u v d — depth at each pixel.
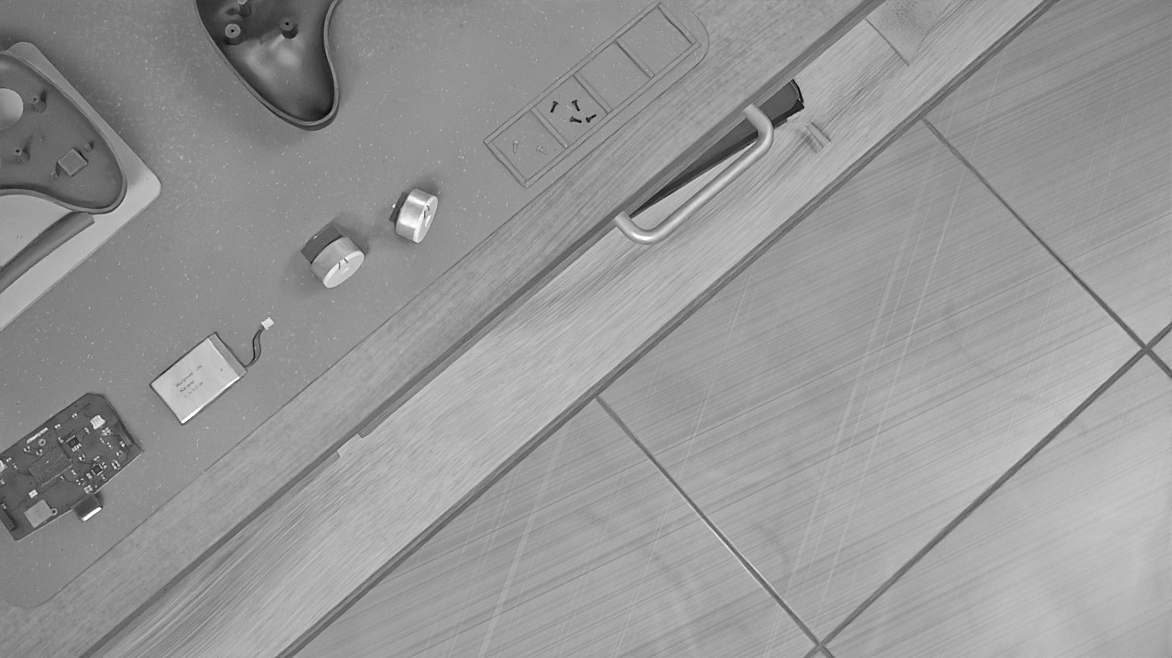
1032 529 1.688
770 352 1.724
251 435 0.936
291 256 0.956
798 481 1.695
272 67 0.974
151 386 0.934
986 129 1.780
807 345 1.726
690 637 1.660
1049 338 1.731
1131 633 1.667
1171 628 1.668
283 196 0.964
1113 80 1.794
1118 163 1.773
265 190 0.964
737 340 1.726
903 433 1.707
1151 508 1.694
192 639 1.484
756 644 1.659
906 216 1.757
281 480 0.931
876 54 1.614
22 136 0.942
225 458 0.933
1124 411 1.716
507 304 0.966
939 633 1.664
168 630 1.486
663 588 1.670
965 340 1.729
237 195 0.963
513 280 0.958
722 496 1.690
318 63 0.972
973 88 1.790
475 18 0.989
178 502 0.928
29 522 0.917
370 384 0.943
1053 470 1.701
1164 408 1.717
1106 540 1.687
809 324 1.731
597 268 1.564
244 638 1.485
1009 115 1.784
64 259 0.950
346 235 0.959
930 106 1.624
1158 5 1.813
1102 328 1.734
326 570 1.499
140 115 0.973
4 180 0.937
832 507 1.690
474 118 0.976
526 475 1.693
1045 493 1.696
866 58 1.613
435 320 0.952
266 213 0.961
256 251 0.956
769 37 0.992
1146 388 1.721
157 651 1.482
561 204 0.968
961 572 1.677
